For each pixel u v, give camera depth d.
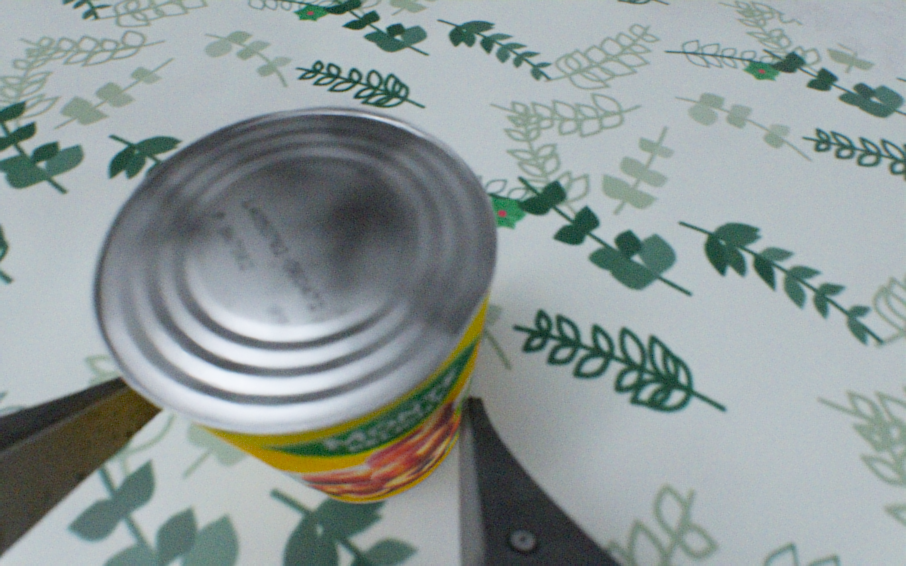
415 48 0.295
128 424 0.094
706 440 0.170
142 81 0.270
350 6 0.319
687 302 0.201
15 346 0.182
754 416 0.175
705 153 0.251
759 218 0.228
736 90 0.282
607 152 0.250
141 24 0.301
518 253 0.212
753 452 0.168
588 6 0.328
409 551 0.149
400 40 0.299
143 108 0.258
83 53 0.283
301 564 0.146
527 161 0.244
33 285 0.196
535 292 0.202
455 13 0.318
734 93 0.280
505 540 0.061
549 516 0.067
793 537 0.154
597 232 0.220
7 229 0.211
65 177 0.229
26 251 0.205
